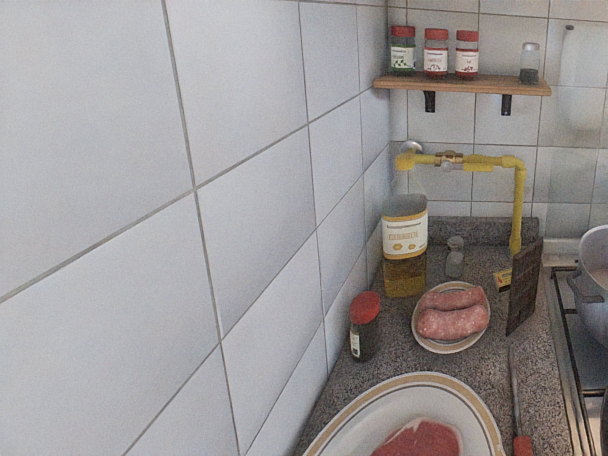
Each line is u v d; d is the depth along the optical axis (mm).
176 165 228
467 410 431
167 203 225
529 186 762
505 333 559
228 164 274
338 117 465
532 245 542
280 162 341
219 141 263
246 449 313
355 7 502
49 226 164
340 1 454
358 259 566
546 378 494
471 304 567
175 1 222
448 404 438
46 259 163
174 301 232
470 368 501
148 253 212
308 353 417
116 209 193
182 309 238
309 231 404
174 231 229
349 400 450
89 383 184
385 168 687
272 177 330
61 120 166
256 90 302
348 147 503
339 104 467
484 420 420
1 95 146
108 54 185
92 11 177
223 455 285
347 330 535
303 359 406
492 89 581
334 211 467
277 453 362
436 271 683
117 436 200
